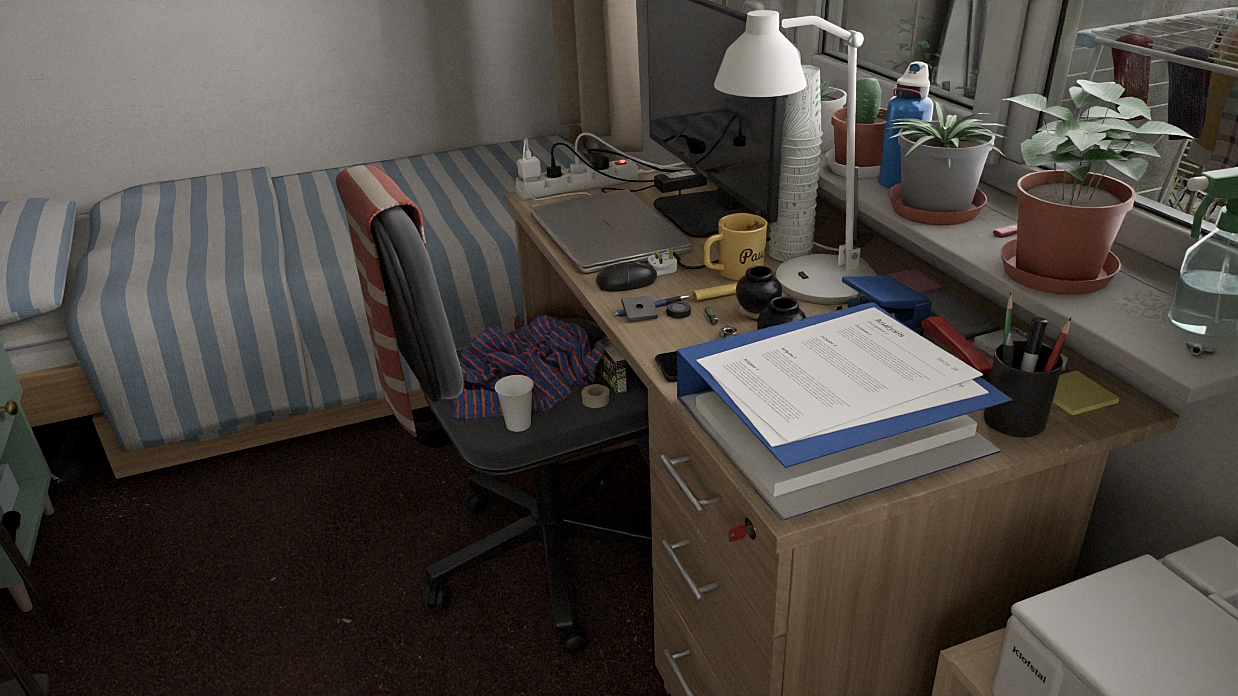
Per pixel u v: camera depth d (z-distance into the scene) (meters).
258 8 2.840
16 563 1.838
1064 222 1.183
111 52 2.756
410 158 3.105
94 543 2.190
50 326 2.228
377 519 2.224
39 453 2.224
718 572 1.295
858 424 1.091
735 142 1.658
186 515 2.264
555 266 1.724
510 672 1.817
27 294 2.182
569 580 2.025
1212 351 1.084
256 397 2.294
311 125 3.053
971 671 1.112
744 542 1.180
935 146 1.421
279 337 2.259
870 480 1.125
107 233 2.544
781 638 1.165
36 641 1.937
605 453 2.416
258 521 2.235
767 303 1.461
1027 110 1.456
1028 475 1.190
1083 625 0.976
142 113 2.859
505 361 1.762
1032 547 1.272
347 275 2.342
